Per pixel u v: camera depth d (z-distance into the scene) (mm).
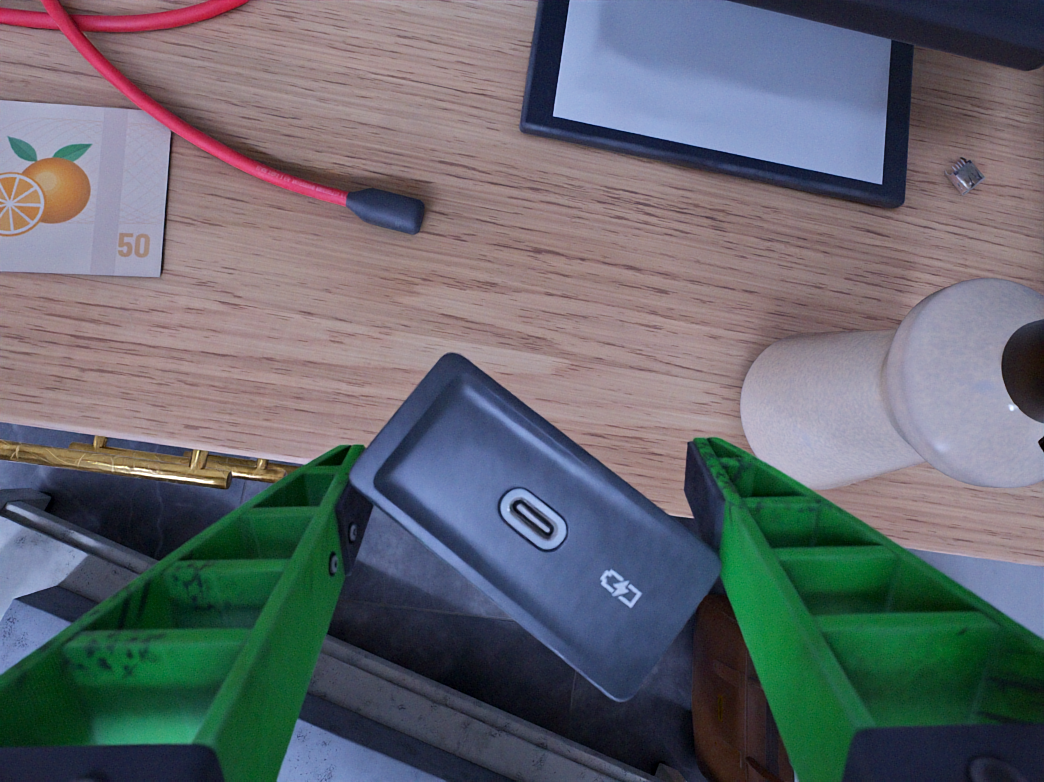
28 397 287
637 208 338
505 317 321
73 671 77
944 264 358
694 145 333
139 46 313
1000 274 362
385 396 308
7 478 1093
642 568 103
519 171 331
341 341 308
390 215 305
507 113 334
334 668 986
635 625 102
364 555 1155
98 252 297
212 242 306
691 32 341
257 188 312
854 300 348
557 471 106
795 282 344
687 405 328
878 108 350
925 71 372
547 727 1160
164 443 293
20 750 63
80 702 79
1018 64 271
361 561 1153
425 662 1146
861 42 354
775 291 342
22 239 293
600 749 1168
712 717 1084
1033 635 74
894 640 77
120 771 60
